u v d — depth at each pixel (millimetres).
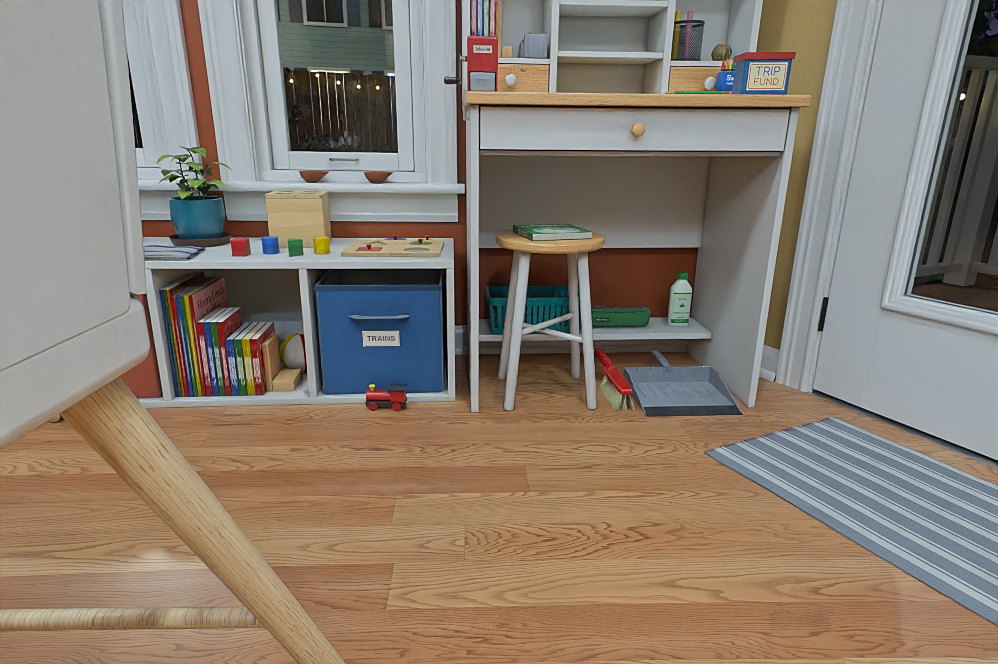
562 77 1716
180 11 1637
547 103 1311
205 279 1665
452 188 1764
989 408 1320
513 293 1645
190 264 1447
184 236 1616
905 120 1393
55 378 333
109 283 377
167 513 460
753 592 941
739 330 1623
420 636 849
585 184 1790
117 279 385
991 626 890
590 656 821
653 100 1324
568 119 1344
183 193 1579
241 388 1568
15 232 306
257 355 1545
